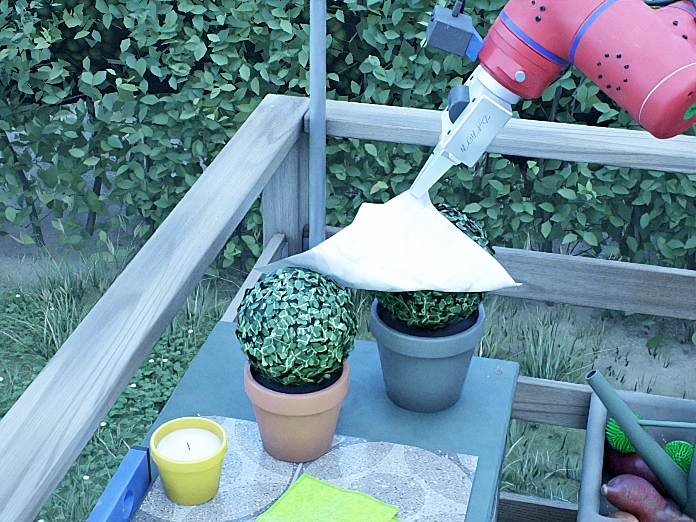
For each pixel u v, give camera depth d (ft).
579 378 12.366
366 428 5.129
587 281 7.027
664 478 6.619
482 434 5.104
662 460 6.598
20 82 12.859
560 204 12.598
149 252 5.382
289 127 6.675
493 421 5.186
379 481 4.810
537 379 7.485
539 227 13.485
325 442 4.898
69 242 14.265
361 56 12.899
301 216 7.243
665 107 4.118
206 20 13.284
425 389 5.140
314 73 6.605
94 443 11.377
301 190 7.162
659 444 7.308
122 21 13.460
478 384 5.429
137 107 13.826
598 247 13.259
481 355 12.526
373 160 12.792
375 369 5.523
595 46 4.258
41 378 4.507
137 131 13.093
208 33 13.353
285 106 6.949
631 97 4.207
